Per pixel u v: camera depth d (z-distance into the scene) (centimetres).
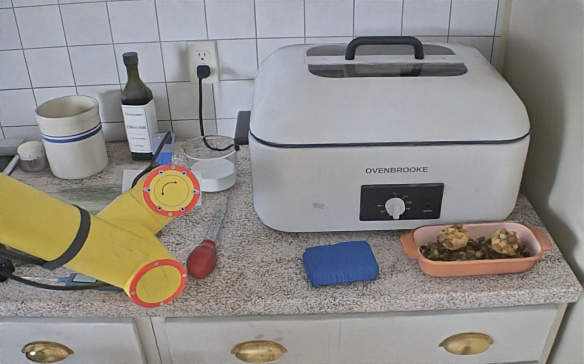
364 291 101.1
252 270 106.5
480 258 104.2
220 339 106.3
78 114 127.8
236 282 103.7
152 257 76.4
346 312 101.5
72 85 142.8
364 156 102.8
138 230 82.1
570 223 109.7
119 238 73.5
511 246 102.0
